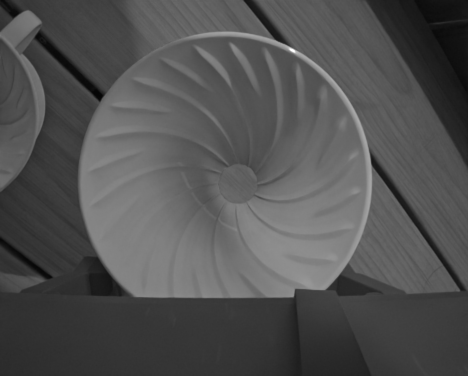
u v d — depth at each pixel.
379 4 0.338
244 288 0.150
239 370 0.081
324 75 0.132
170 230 0.168
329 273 0.133
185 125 0.170
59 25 0.268
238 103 0.163
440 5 0.385
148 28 0.286
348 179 0.139
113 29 0.279
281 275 0.146
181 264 0.158
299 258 0.147
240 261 0.164
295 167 0.169
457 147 0.404
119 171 0.155
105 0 0.273
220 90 0.159
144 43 0.288
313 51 0.330
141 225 0.158
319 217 0.151
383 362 0.083
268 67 0.142
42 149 0.284
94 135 0.143
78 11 0.269
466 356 0.083
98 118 0.142
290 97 0.150
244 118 0.170
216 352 0.087
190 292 0.148
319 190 0.153
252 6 0.314
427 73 0.371
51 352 0.085
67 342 0.088
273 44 0.134
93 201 0.144
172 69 0.145
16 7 0.257
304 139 0.157
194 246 0.169
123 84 0.141
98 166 0.146
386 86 0.360
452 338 0.090
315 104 0.142
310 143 0.154
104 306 0.104
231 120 0.174
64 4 0.265
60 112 0.282
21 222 0.292
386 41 0.349
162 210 0.170
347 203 0.138
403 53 0.357
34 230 0.296
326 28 0.329
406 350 0.087
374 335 0.093
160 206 0.168
